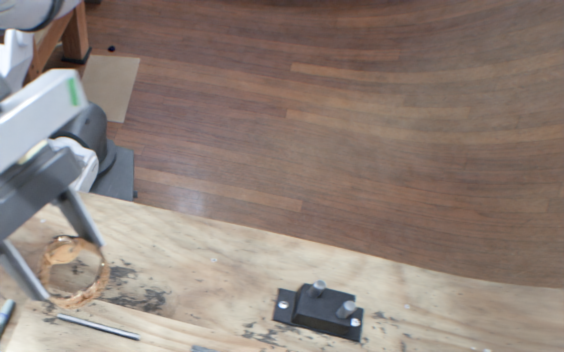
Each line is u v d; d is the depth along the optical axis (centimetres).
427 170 163.8
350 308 46.8
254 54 192.3
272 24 198.3
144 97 186.9
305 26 196.1
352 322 51.0
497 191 158.0
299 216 160.3
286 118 177.6
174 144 176.4
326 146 171.1
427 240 153.3
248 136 175.3
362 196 161.6
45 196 35.0
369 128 173.0
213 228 57.7
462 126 169.3
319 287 48.0
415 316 51.4
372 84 181.0
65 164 35.4
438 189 160.4
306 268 54.7
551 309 50.6
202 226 57.9
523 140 164.2
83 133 136.2
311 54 189.8
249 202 164.0
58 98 27.5
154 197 167.9
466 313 51.1
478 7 186.9
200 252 56.6
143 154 175.7
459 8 188.2
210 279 55.1
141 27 203.9
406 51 185.0
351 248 154.2
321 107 178.6
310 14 198.3
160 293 54.9
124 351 50.4
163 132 179.1
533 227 151.9
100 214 59.8
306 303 49.8
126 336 51.0
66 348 51.1
